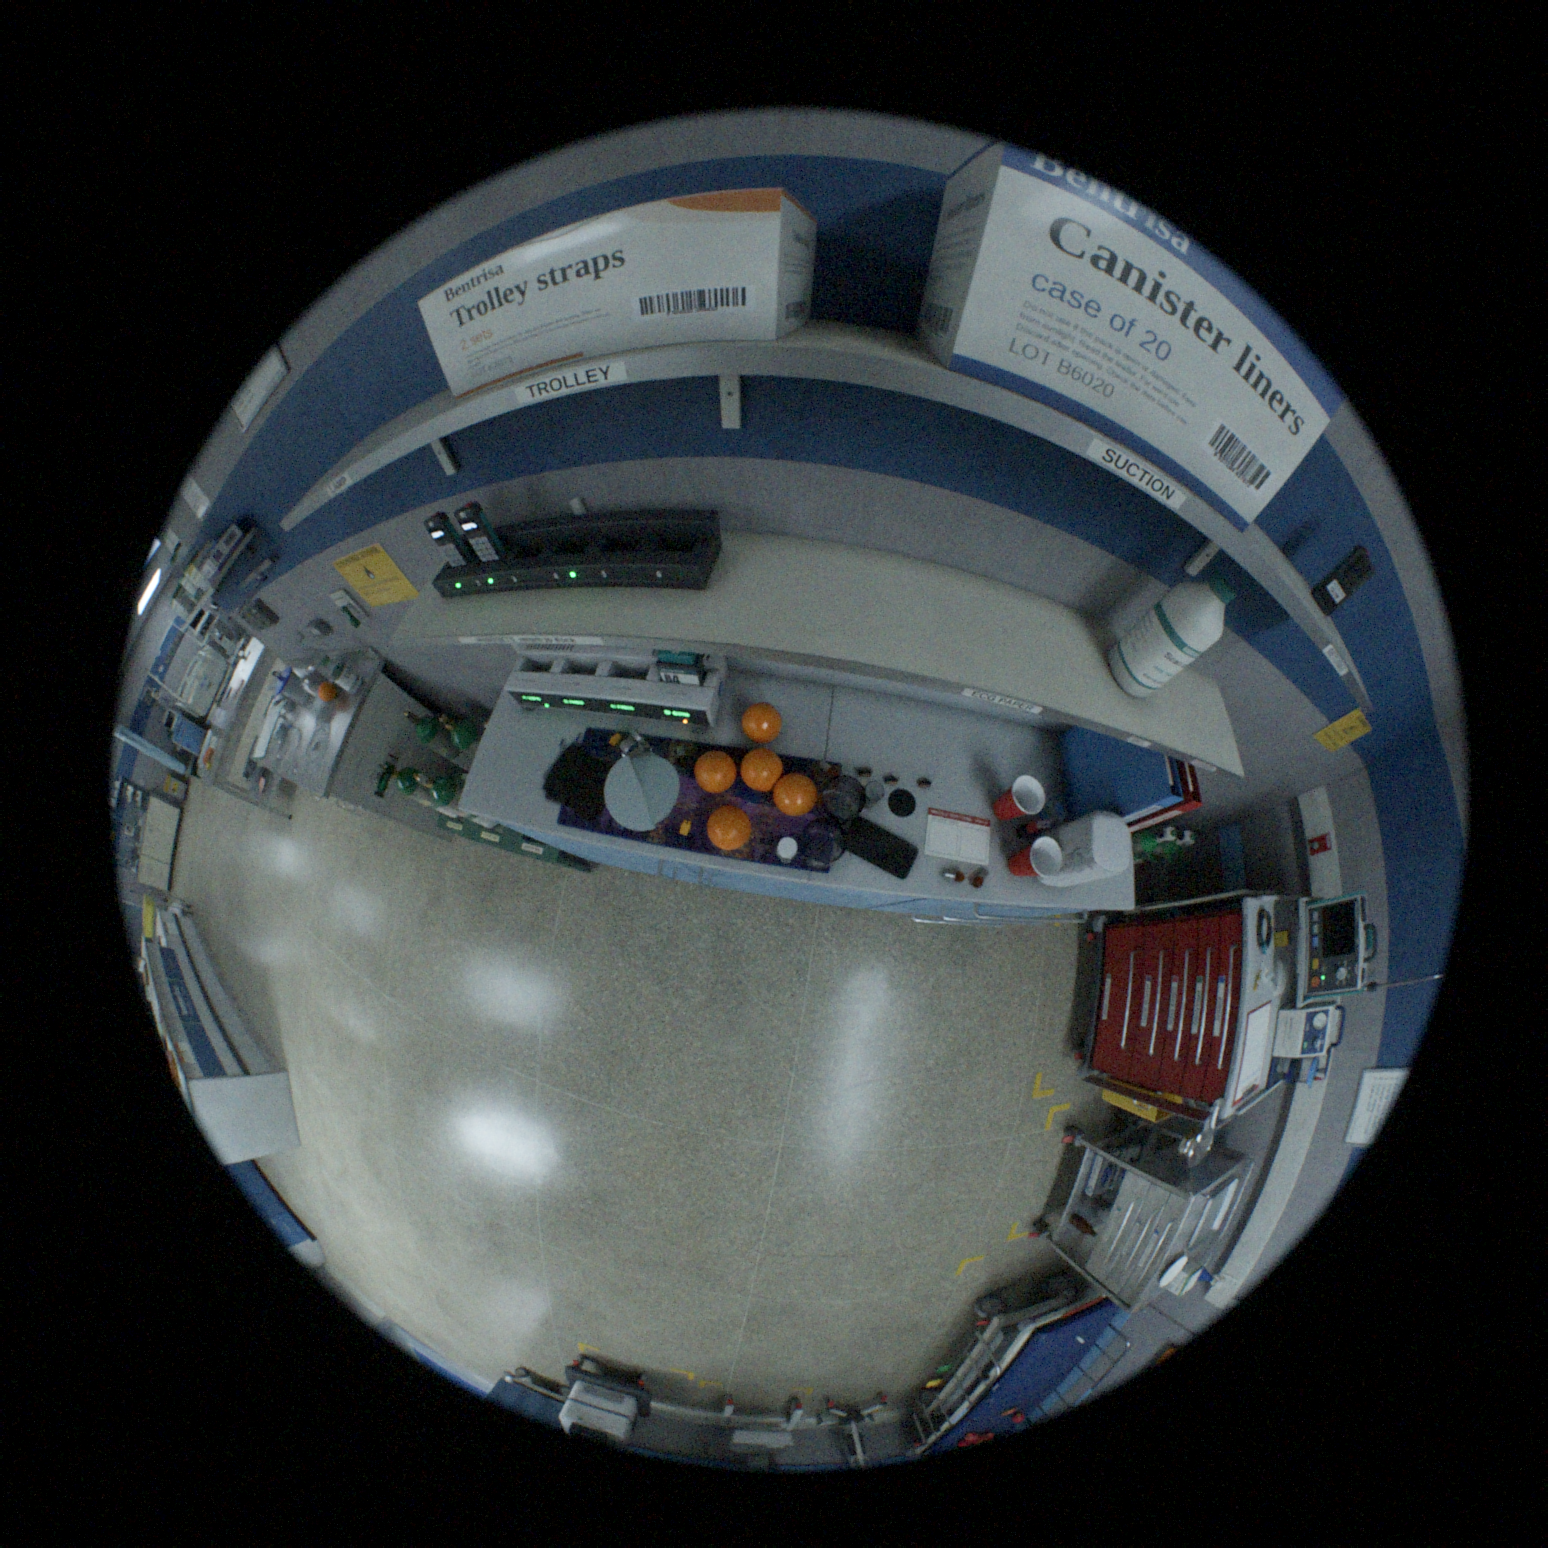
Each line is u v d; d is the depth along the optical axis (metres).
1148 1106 0.735
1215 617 0.292
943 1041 1.405
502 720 0.818
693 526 0.453
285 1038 0.903
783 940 1.534
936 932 1.563
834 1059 1.376
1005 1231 1.003
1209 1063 0.602
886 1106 1.304
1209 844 1.303
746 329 0.146
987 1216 1.056
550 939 1.469
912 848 0.753
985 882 0.745
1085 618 0.527
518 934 1.460
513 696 0.783
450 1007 1.297
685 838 0.747
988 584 0.527
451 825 1.294
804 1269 0.963
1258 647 0.397
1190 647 0.342
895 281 0.166
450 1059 1.202
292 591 0.500
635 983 1.440
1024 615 0.510
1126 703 0.472
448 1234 0.724
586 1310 0.686
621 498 0.479
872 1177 1.177
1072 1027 1.407
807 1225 1.075
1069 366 0.117
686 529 0.458
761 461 0.418
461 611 0.478
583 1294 0.748
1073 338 0.096
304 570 0.448
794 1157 1.212
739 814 0.689
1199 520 0.155
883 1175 1.180
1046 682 0.469
